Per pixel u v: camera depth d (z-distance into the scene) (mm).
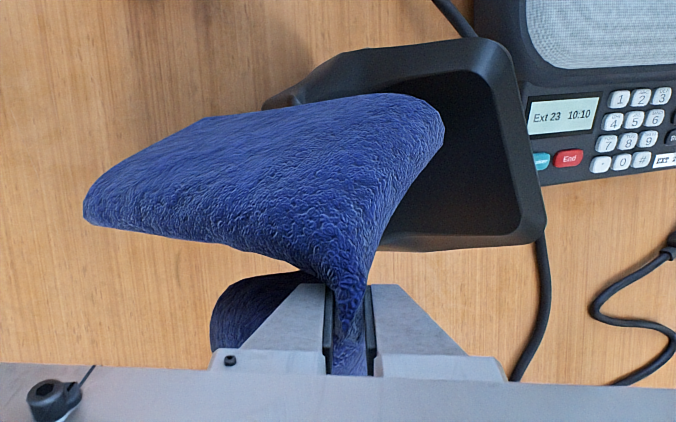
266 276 198
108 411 81
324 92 211
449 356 99
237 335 174
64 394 81
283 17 260
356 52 208
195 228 157
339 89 207
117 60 240
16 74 228
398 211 216
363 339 130
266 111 212
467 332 332
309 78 225
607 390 76
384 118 157
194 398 82
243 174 157
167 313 268
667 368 399
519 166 169
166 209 166
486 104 165
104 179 198
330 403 78
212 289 273
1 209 236
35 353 251
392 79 191
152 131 250
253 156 165
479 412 74
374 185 136
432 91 179
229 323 181
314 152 151
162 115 250
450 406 76
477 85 164
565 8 255
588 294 359
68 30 231
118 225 185
